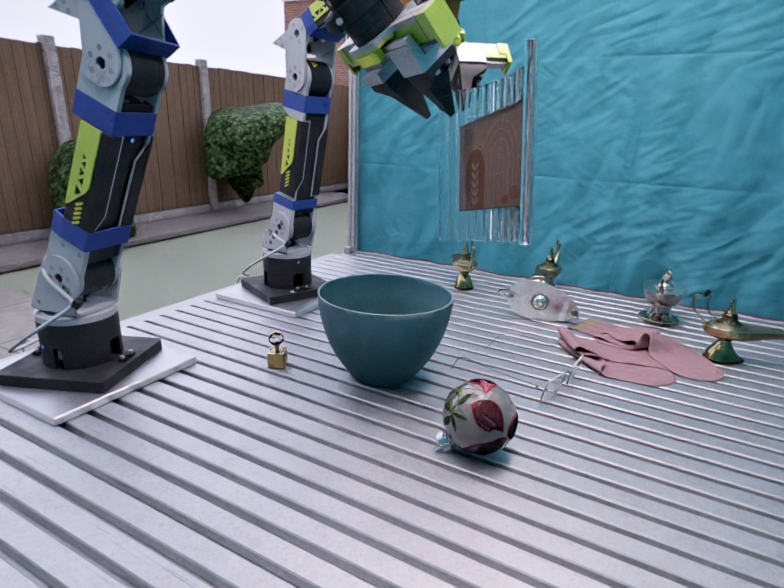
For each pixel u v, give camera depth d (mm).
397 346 646
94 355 683
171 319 922
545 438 609
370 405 674
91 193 589
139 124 587
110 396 652
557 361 809
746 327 808
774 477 556
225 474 539
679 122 1007
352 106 1316
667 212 1060
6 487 504
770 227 984
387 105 1298
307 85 867
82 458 548
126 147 594
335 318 652
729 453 599
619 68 1032
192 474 528
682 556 458
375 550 443
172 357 754
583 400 701
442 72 502
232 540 449
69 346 665
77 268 636
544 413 664
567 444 599
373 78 546
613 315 1016
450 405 555
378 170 1358
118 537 448
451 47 475
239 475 529
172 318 936
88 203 595
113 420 621
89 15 521
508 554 444
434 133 1259
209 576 420
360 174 1380
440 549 446
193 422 617
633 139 1050
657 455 585
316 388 714
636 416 672
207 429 604
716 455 590
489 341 875
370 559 434
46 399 635
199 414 643
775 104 933
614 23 1016
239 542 447
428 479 534
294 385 709
